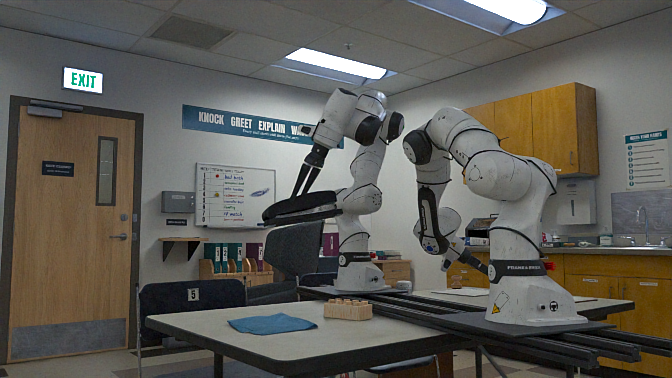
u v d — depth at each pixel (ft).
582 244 13.299
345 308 4.883
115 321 15.160
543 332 3.509
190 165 16.897
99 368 13.083
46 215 14.297
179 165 16.677
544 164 4.131
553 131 14.043
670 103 12.817
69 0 12.496
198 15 13.338
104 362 13.721
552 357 3.205
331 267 16.786
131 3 12.635
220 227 17.367
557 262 12.842
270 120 18.814
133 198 15.710
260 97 18.642
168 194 16.097
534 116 14.515
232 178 17.707
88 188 14.984
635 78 13.493
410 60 16.722
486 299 6.461
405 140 4.947
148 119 16.189
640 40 13.445
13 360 13.606
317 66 17.930
